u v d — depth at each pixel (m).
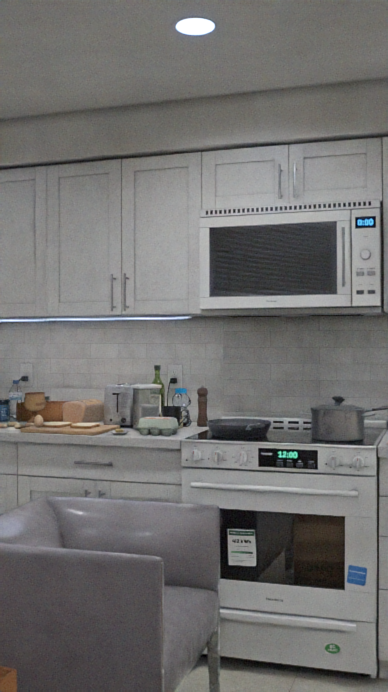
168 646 2.117
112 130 3.368
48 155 3.469
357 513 2.776
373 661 2.768
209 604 2.518
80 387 3.829
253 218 3.149
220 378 3.599
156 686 1.994
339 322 3.423
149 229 3.373
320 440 2.910
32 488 3.247
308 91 3.094
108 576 2.024
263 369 3.534
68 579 2.052
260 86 3.093
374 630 2.767
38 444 3.237
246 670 2.949
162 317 3.415
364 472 2.770
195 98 3.246
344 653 2.801
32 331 3.914
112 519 2.635
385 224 3.046
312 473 2.871
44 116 3.475
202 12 2.386
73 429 3.198
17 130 3.520
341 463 2.796
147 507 2.666
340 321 3.422
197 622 2.371
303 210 3.086
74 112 3.427
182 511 2.632
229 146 3.246
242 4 2.329
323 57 2.772
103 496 3.143
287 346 3.498
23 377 3.892
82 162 3.467
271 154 3.192
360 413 2.908
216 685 2.635
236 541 2.920
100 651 2.027
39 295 3.538
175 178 3.335
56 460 3.210
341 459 2.796
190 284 3.306
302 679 2.864
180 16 2.416
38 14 2.391
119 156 3.413
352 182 3.095
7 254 3.600
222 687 2.802
